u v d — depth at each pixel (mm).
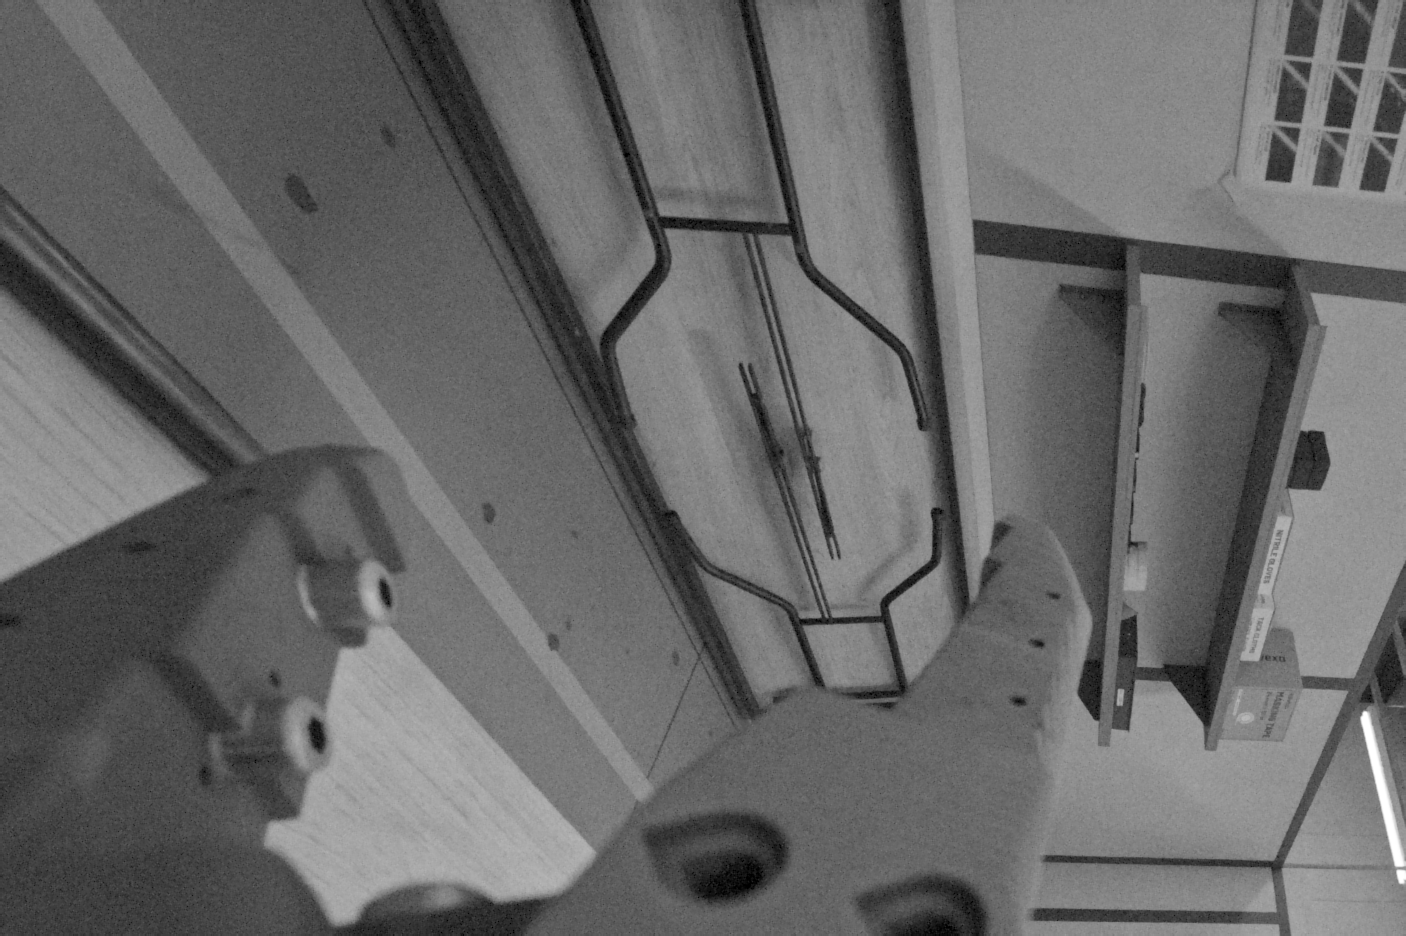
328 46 1069
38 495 225
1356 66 1386
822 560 2046
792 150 1374
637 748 1875
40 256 211
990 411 1868
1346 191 1536
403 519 81
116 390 242
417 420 1231
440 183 1258
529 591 1492
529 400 1474
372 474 75
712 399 1680
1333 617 2442
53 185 794
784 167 1344
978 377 1761
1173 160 1488
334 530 71
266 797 62
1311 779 3134
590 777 1698
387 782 341
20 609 52
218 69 938
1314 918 6460
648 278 1427
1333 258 1634
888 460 1860
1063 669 78
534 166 1330
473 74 1231
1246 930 3496
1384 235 1603
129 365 234
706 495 1848
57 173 797
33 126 778
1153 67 1380
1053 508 2088
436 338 1261
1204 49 1363
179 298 906
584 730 1672
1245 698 2346
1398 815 5655
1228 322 1727
